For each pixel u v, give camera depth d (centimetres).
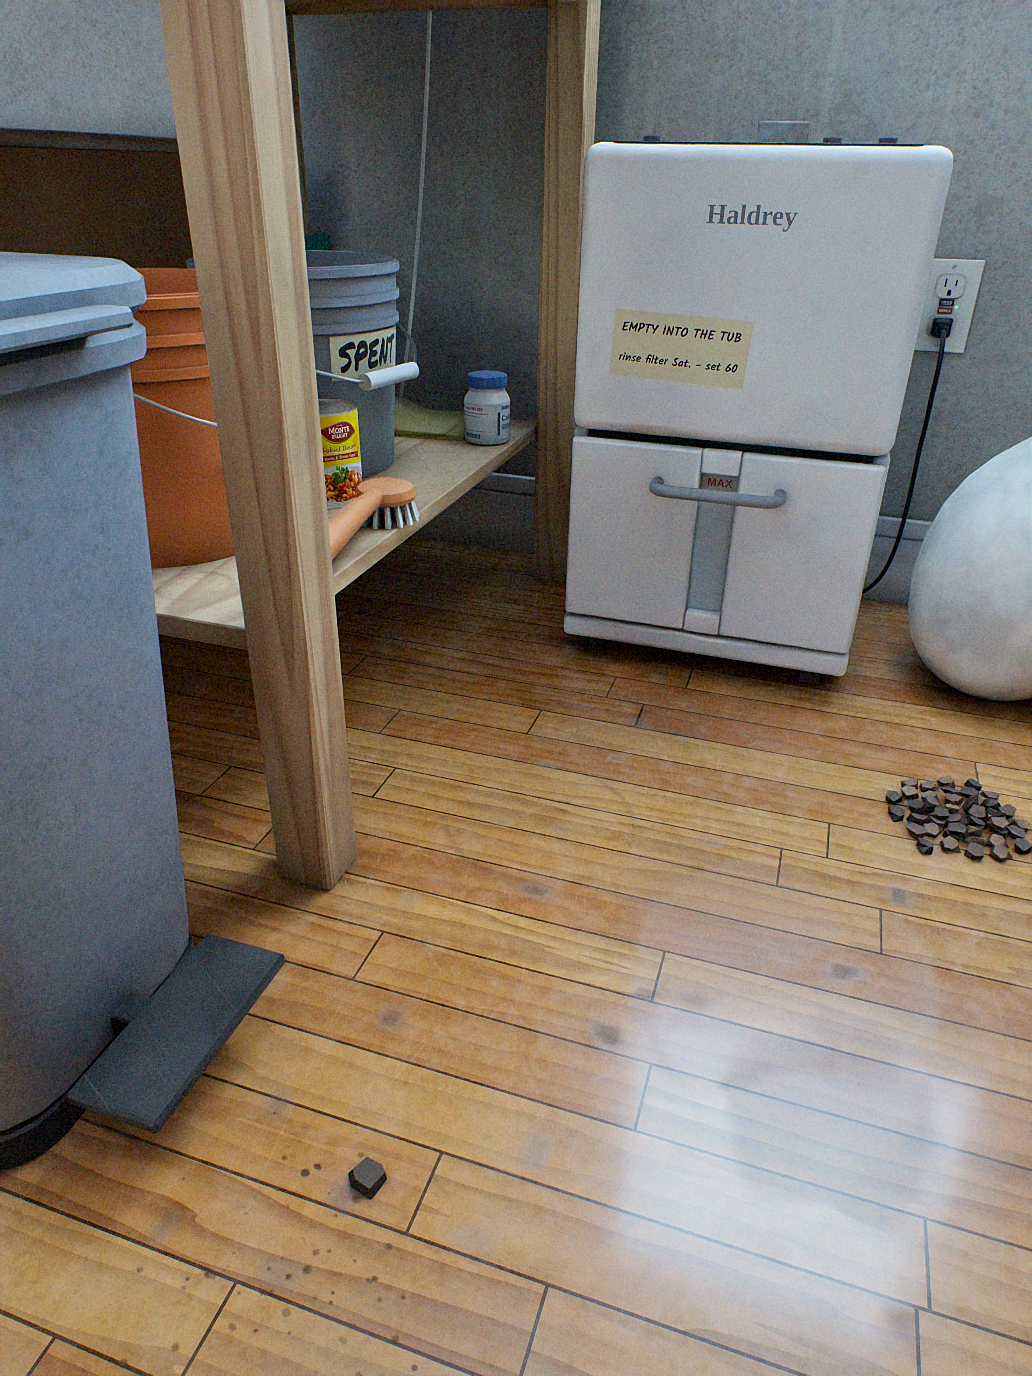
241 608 78.5
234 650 124.0
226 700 112.4
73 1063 60.9
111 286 48.4
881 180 89.1
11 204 103.0
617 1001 72.6
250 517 67.3
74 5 141.2
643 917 80.8
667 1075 66.7
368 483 96.6
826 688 117.5
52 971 56.9
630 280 100.2
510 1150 61.4
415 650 124.9
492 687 116.3
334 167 139.9
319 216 144.0
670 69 120.8
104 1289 53.4
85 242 113.7
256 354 61.2
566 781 98.7
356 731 106.7
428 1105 64.3
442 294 143.5
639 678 119.0
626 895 83.3
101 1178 59.3
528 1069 67.0
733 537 109.6
